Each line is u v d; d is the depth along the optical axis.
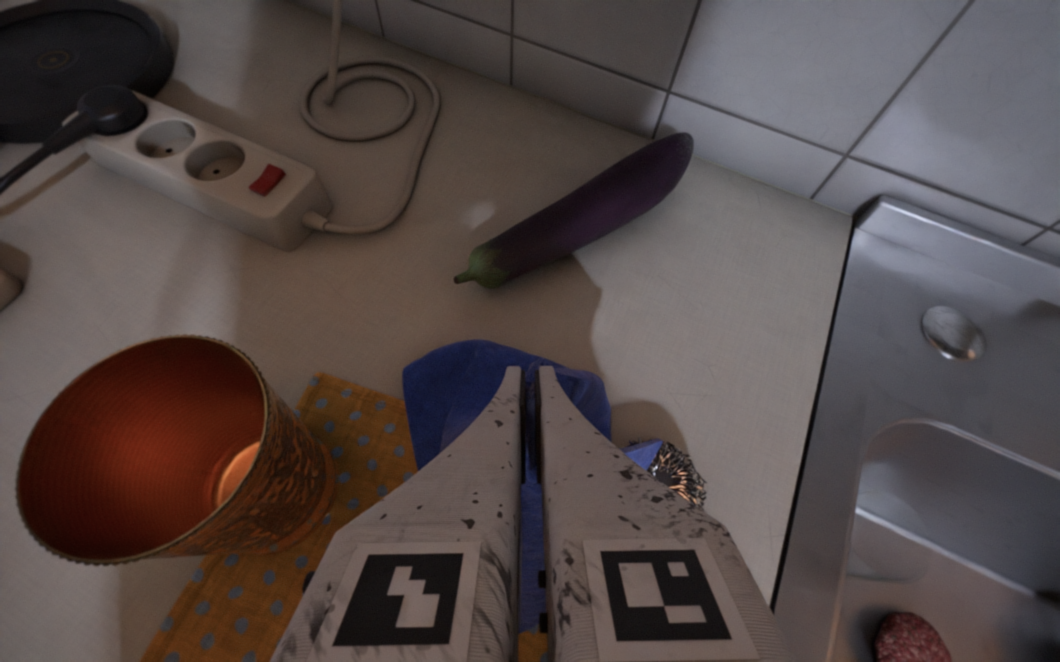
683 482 0.278
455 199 0.404
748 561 0.285
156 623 0.254
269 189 0.344
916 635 0.391
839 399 0.338
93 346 0.325
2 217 0.370
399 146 0.430
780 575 0.284
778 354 0.352
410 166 0.411
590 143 0.446
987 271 0.392
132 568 0.265
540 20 0.412
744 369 0.345
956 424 0.334
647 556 0.057
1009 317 0.380
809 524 0.297
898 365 0.353
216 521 0.176
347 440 0.304
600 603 0.052
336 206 0.394
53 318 0.333
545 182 0.419
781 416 0.329
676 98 0.411
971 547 0.425
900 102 0.339
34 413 0.302
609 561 0.057
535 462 0.113
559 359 0.340
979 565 0.438
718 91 0.390
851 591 0.424
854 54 0.329
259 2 0.520
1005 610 0.424
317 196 0.367
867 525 0.452
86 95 0.358
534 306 0.359
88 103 0.354
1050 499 0.340
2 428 0.296
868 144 0.370
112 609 0.256
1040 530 0.369
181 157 0.357
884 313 0.375
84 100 0.355
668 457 0.284
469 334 0.345
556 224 0.347
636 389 0.333
